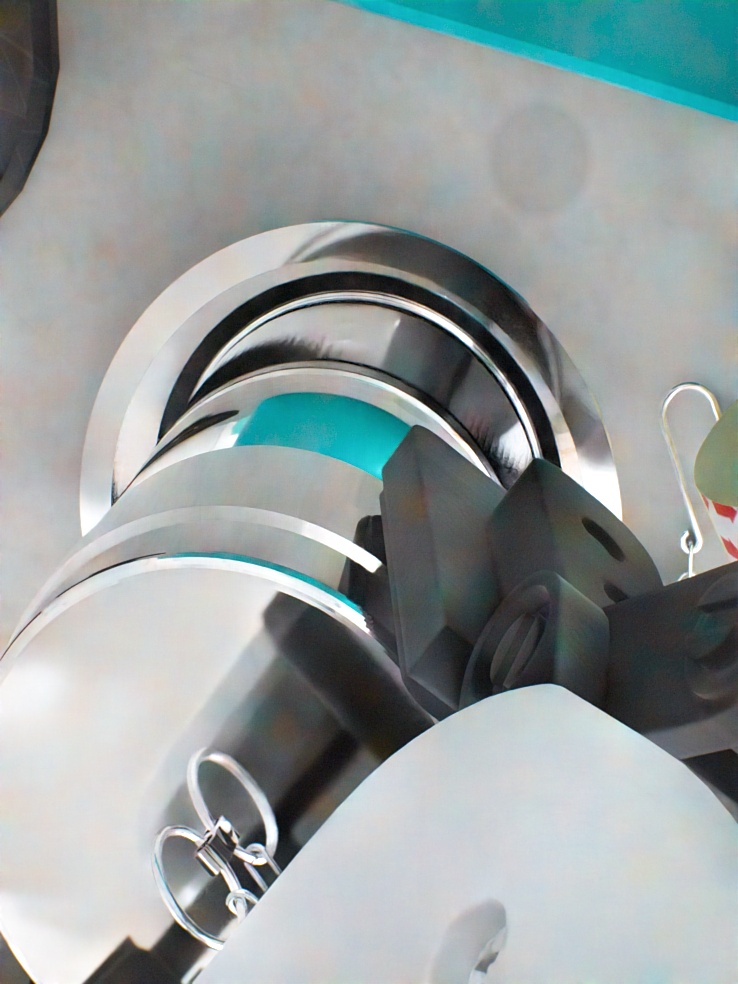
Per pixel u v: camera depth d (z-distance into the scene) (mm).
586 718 99
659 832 91
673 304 234
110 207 241
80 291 245
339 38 230
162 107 236
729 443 213
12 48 216
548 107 228
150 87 235
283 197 237
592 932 83
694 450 239
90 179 240
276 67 232
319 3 229
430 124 231
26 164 213
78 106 237
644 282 233
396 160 233
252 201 238
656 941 83
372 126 232
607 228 232
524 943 85
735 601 119
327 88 232
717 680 118
